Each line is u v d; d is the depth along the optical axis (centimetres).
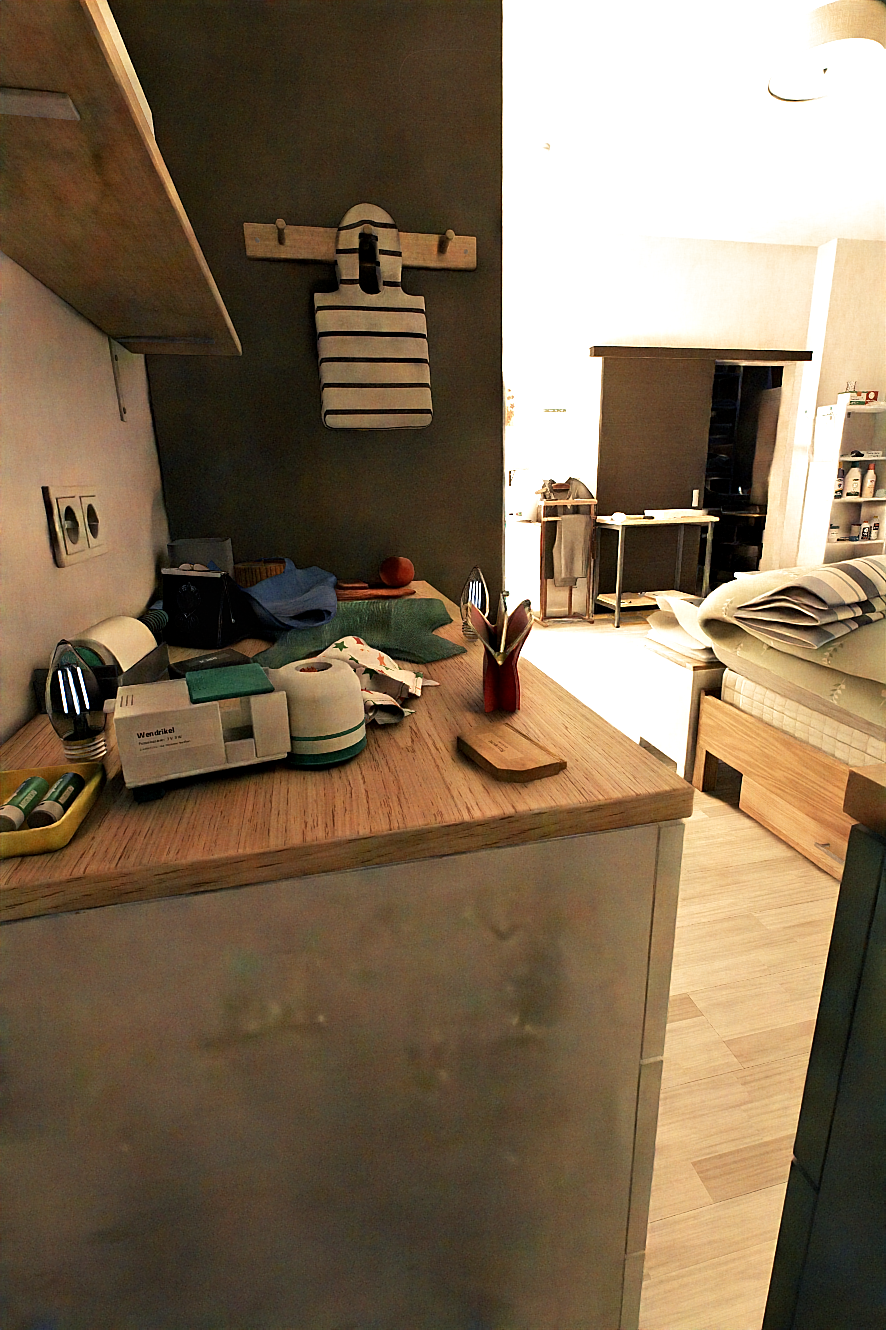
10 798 35.4
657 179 374.6
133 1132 36.1
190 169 101.1
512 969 39.2
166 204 47.4
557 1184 45.5
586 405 484.3
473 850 36.4
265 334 109.7
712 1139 108.1
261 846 33.4
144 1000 34.0
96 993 33.2
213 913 33.5
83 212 48.5
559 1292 48.9
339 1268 42.8
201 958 34.1
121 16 94.2
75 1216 36.8
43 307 65.1
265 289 107.9
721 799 221.5
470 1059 40.4
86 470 73.9
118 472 86.9
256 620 77.9
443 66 105.0
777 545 556.3
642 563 523.5
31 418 59.7
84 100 34.5
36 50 30.5
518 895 37.7
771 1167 103.5
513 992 39.7
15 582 53.6
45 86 33.3
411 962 37.3
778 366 566.5
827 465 503.6
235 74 99.1
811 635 147.7
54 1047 33.5
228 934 34.1
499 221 113.3
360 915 35.6
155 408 109.0
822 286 491.4
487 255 114.3
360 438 117.9
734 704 210.0
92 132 37.7
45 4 27.7
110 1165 36.3
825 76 262.1
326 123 103.5
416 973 37.6
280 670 43.2
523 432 478.9
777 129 323.4
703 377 492.1
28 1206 35.8
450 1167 42.6
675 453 503.9
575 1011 41.3
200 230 103.6
